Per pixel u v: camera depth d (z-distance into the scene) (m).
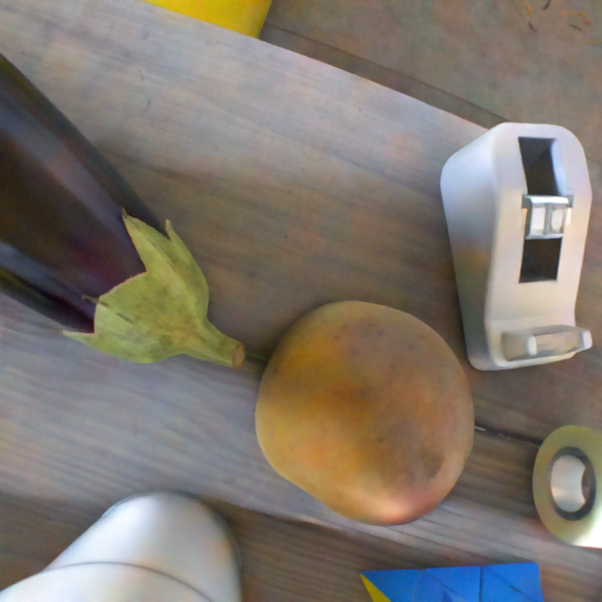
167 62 0.229
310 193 0.229
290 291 0.220
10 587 0.093
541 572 0.217
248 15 0.841
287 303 0.219
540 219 0.193
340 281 0.225
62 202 0.147
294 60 0.240
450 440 0.156
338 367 0.150
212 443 0.205
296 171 0.230
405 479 0.145
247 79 0.234
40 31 0.222
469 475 0.219
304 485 0.158
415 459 0.150
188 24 0.235
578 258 0.205
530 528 0.220
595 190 0.256
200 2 0.542
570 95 1.150
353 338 0.156
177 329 0.171
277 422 0.156
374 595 0.199
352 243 0.228
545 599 0.215
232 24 0.740
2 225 0.140
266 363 0.216
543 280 0.210
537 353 0.199
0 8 0.221
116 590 0.088
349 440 0.144
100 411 0.199
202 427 0.205
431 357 0.157
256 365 0.213
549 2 1.187
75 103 0.219
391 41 1.090
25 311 0.201
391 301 0.227
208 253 0.217
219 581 0.130
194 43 0.233
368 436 0.144
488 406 0.226
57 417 0.196
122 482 0.196
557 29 1.181
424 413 0.152
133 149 0.220
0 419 0.192
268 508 0.204
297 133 0.233
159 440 0.201
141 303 0.159
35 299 0.156
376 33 1.087
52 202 0.145
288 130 0.233
